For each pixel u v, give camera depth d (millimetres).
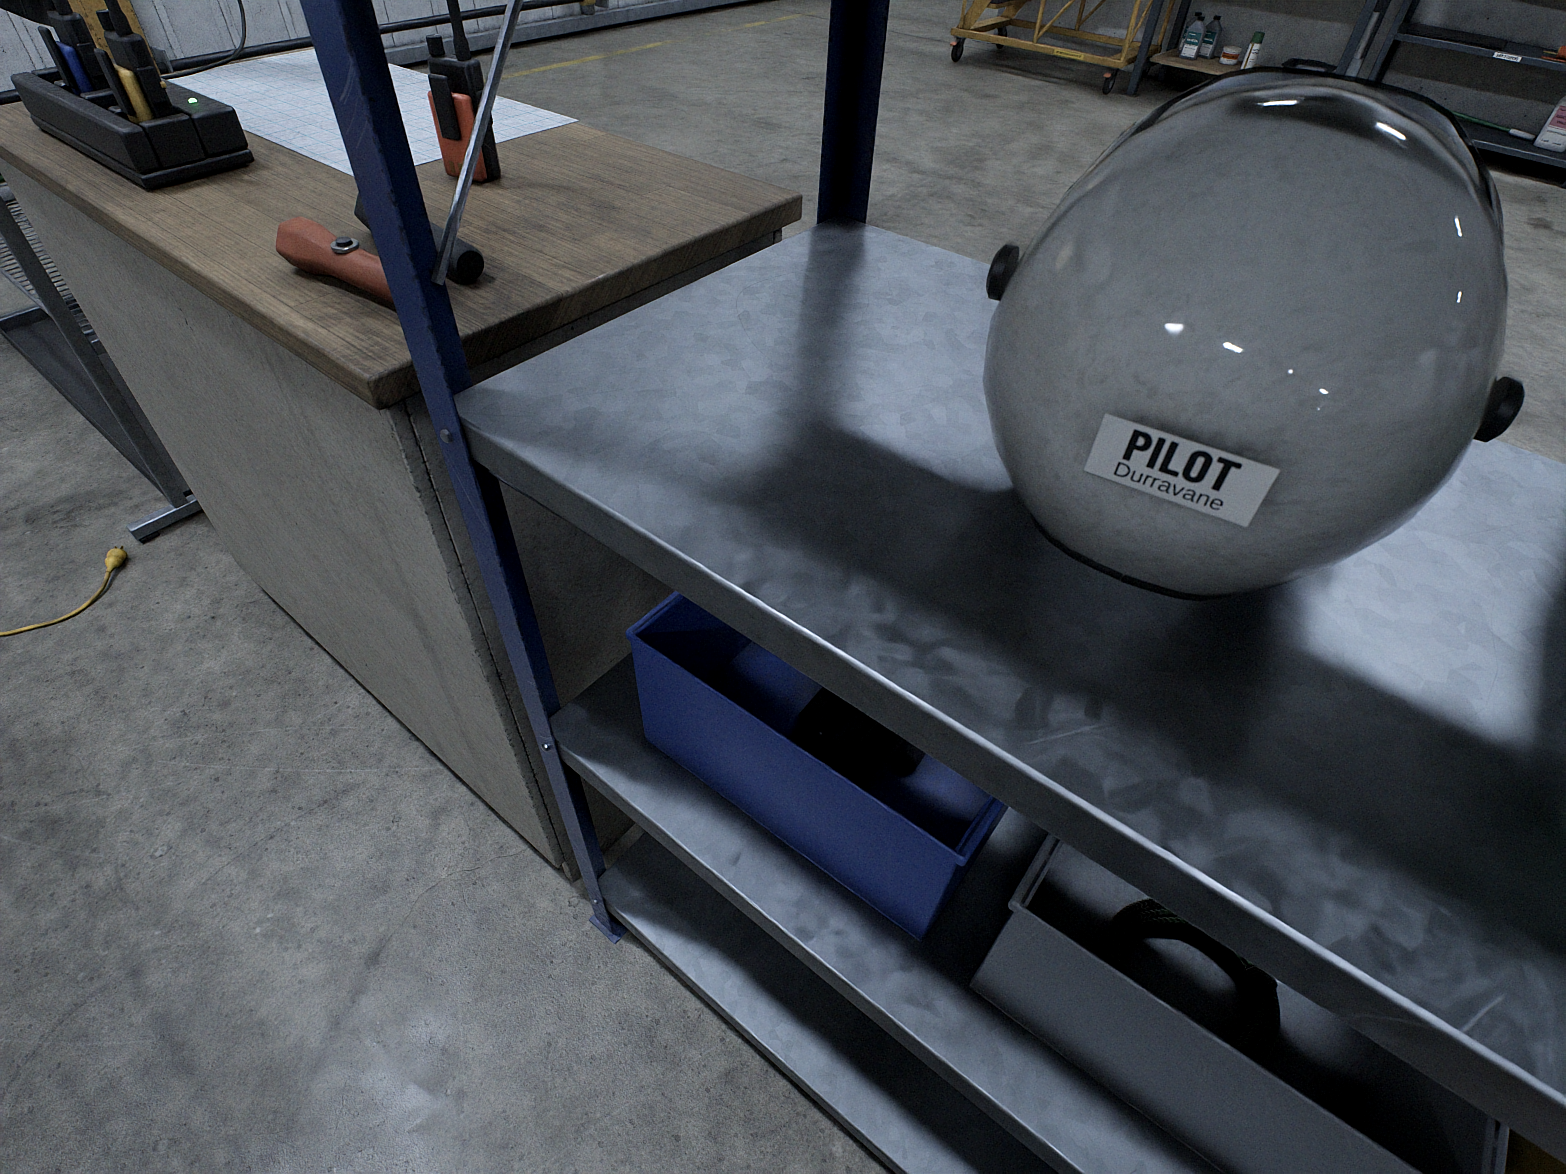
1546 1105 277
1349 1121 603
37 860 1238
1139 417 333
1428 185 304
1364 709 394
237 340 767
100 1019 1082
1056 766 365
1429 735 384
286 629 1597
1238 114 335
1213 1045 498
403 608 917
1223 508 329
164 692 1477
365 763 1388
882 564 457
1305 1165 508
